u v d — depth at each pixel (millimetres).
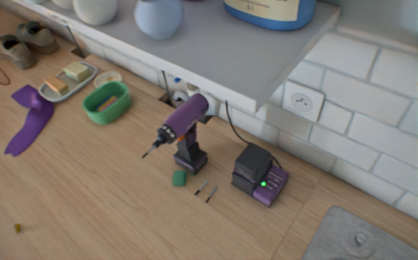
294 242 633
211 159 796
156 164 804
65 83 1076
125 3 531
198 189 736
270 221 669
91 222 712
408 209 634
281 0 382
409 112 490
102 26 485
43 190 787
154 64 429
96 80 1046
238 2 425
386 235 618
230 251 635
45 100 1018
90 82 1071
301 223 658
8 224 731
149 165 804
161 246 657
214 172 769
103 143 873
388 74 471
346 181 707
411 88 461
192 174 764
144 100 977
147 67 979
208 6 491
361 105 542
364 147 602
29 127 941
